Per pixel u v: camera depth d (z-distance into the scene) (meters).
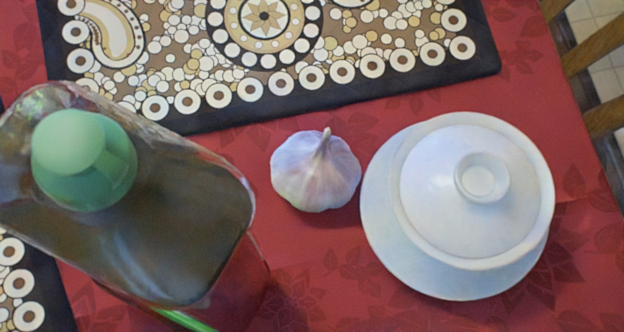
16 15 0.533
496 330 0.476
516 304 0.482
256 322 0.473
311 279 0.482
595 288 0.487
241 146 0.509
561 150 0.515
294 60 0.526
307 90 0.518
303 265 0.485
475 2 0.543
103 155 0.222
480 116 0.452
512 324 0.478
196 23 0.532
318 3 0.540
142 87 0.516
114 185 0.229
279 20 0.535
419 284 0.464
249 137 0.511
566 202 0.504
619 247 0.495
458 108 0.522
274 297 0.478
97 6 0.533
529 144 0.448
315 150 0.459
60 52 0.521
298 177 0.462
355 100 0.517
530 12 0.547
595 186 0.508
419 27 0.537
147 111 0.510
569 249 0.494
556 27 1.351
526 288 0.485
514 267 0.472
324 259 0.486
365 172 0.506
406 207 0.434
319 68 0.524
